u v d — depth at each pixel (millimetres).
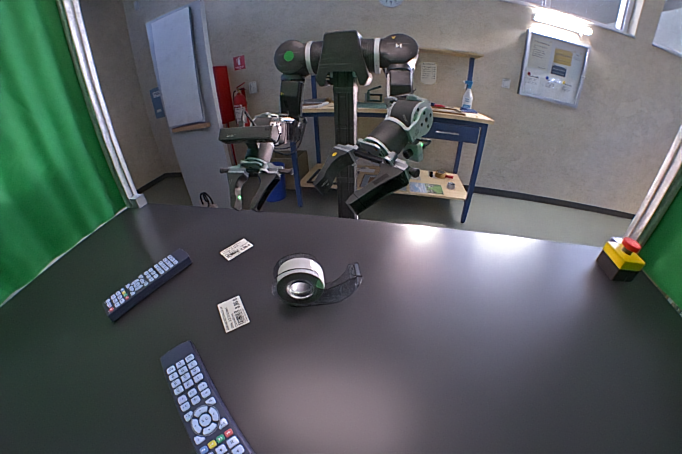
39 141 337
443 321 315
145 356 256
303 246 459
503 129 2048
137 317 308
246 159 467
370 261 422
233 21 1873
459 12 1534
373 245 458
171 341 281
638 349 221
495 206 2258
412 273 395
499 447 175
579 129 1795
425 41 1759
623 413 163
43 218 377
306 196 2447
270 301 350
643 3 928
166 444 174
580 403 190
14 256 307
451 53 1645
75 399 184
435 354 275
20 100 271
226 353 276
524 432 182
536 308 316
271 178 465
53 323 269
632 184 1872
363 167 2467
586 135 1801
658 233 319
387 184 335
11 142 274
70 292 333
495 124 2043
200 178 2114
